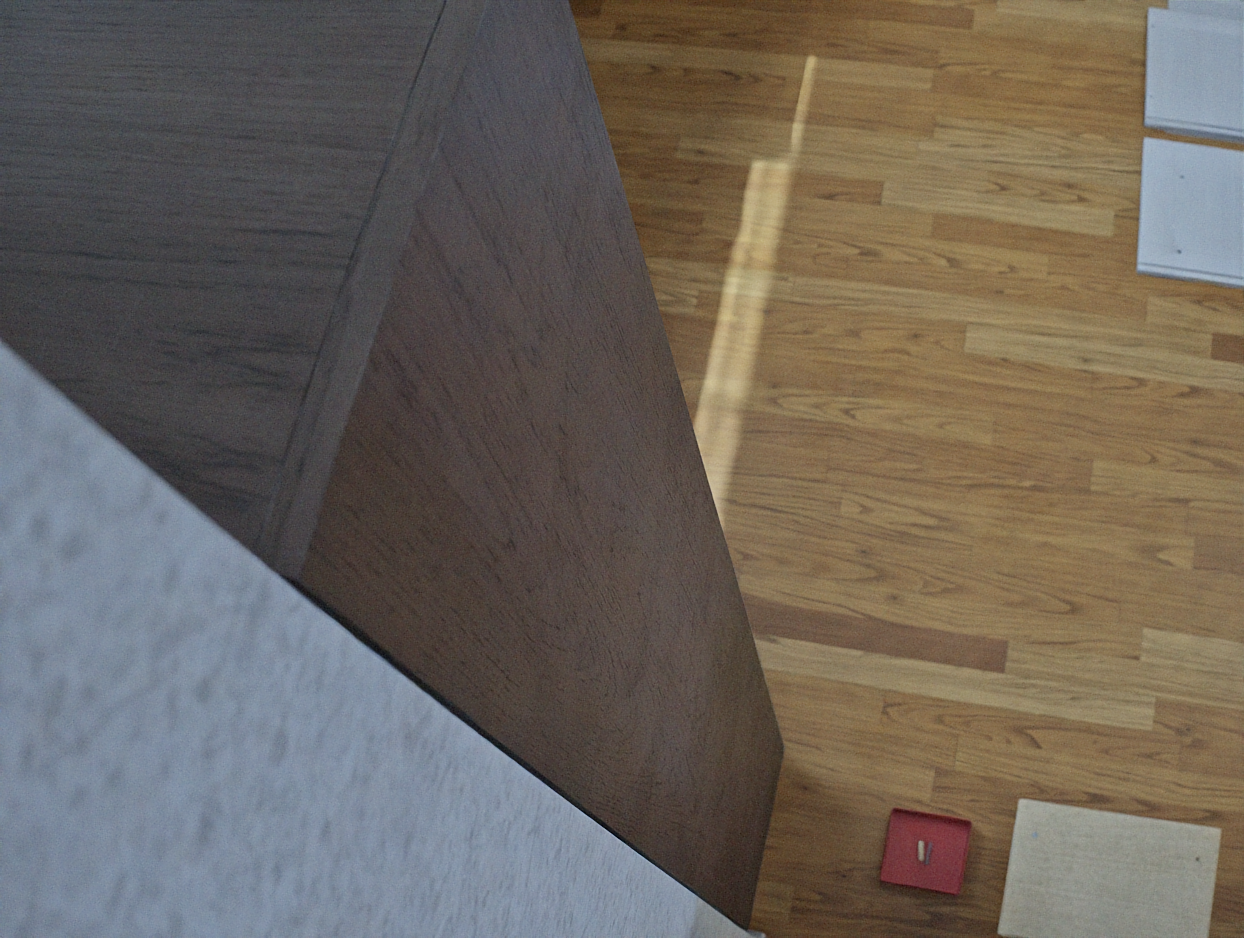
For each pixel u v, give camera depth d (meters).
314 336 0.461
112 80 0.527
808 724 2.201
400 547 0.506
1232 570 2.182
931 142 2.602
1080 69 2.619
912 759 2.151
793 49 2.741
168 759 0.304
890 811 2.123
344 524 0.455
